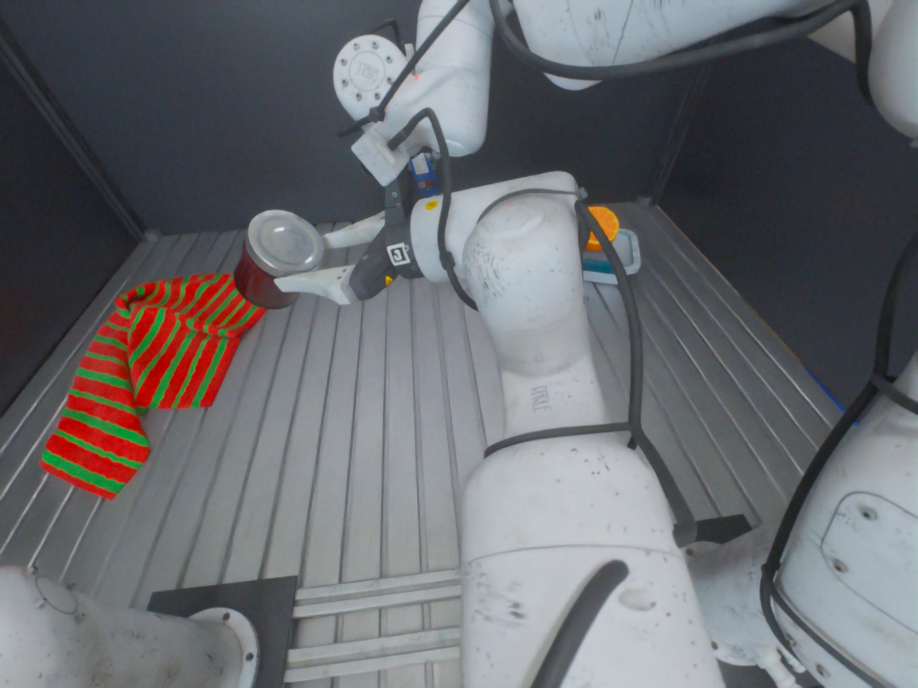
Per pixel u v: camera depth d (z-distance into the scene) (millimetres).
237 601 445
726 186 870
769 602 245
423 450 613
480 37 334
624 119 967
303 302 857
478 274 217
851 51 217
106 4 690
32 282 738
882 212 570
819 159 656
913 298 542
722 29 194
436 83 334
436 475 585
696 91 913
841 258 637
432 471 589
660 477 160
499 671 103
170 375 705
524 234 205
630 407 200
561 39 229
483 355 747
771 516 538
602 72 188
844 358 647
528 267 204
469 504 146
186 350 747
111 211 948
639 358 204
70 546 517
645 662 95
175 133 868
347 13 748
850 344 635
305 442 624
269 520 542
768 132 749
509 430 259
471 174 1030
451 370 723
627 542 114
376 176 286
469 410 663
